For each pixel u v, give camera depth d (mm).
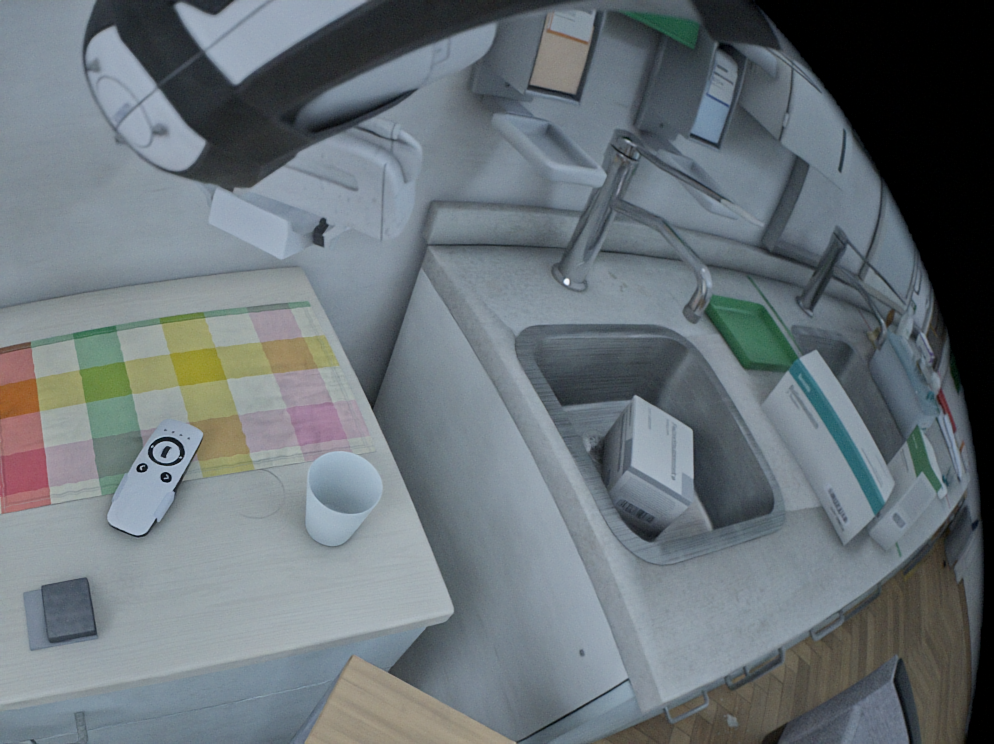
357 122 195
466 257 766
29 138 589
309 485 568
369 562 619
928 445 406
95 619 600
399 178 337
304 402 703
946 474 655
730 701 1371
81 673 578
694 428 736
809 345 792
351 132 329
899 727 730
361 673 561
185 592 610
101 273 772
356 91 194
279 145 188
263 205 461
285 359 731
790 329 765
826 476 578
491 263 763
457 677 949
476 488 808
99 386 717
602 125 609
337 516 561
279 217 420
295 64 141
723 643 526
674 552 571
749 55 303
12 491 660
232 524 640
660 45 457
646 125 584
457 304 748
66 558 627
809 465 607
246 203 430
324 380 717
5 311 779
